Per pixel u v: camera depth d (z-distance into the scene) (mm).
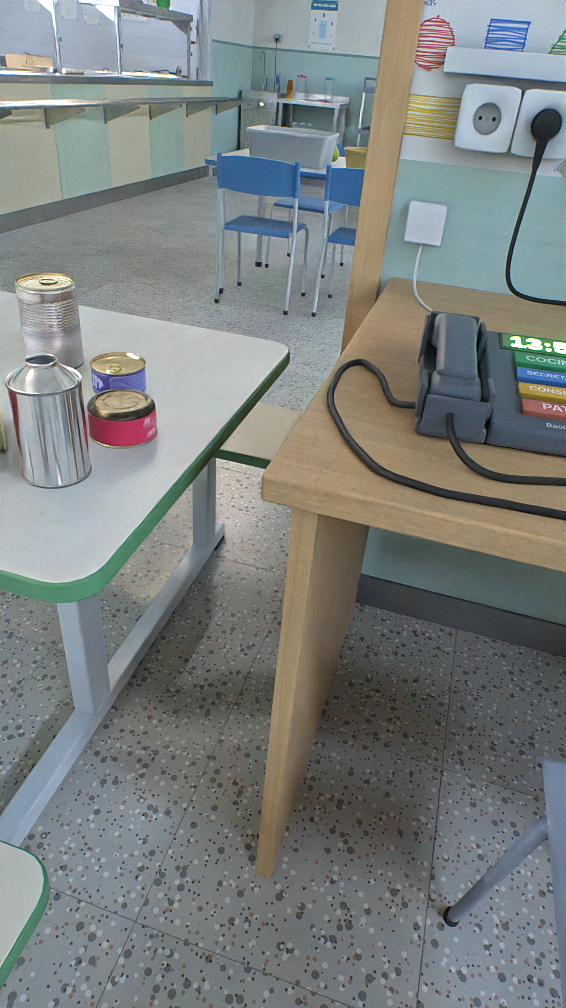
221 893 940
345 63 6989
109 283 3397
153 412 699
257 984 850
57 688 1219
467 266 1041
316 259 4183
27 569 521
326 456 552
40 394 562
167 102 5114
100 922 897
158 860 972
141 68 7619
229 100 6226
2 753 1099
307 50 7029
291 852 997
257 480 1888
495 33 874
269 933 902
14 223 4195
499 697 1283
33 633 1329
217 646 1338
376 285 1093
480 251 1024
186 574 1441
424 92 933
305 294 3471
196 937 890
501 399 604
